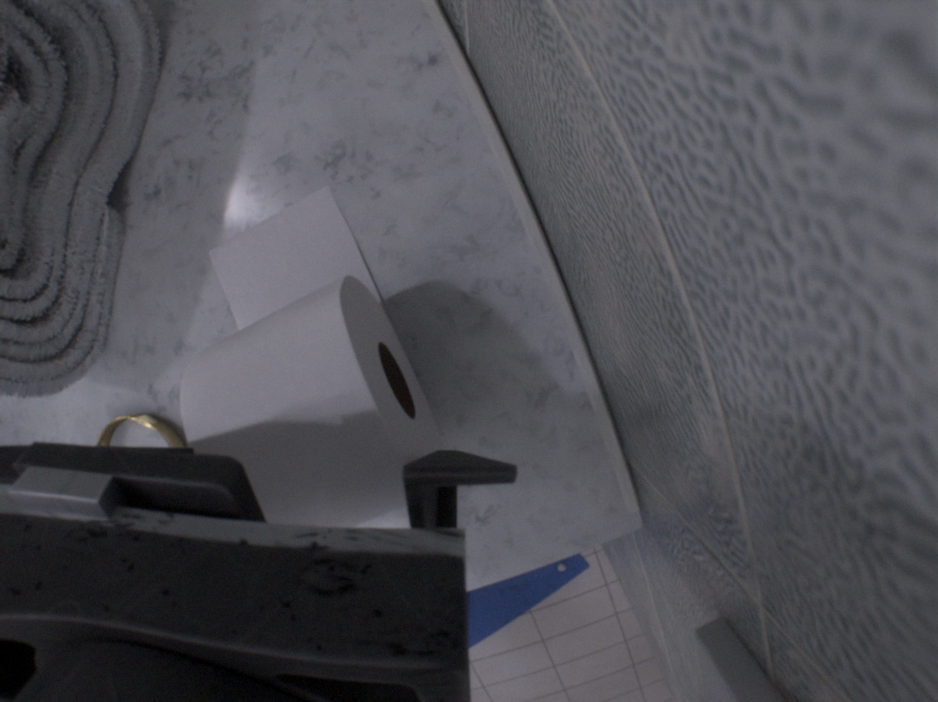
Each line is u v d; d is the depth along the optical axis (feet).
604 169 0.373
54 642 0.203
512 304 0.747
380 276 0.751
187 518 0.248
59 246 0.648
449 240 0.743
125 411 0.786
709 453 0.374
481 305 0.749
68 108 0.642
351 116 0.732
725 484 0.355
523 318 0.748
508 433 0.763
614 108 0.297
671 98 0.220
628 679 3.899
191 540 0.234
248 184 0.746
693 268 0.287
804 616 0.254
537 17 0.345
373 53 0.721
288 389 0.502
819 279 0.164
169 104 0.738
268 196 0.746
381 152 0.735
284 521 0.523
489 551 0.780
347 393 0.494
